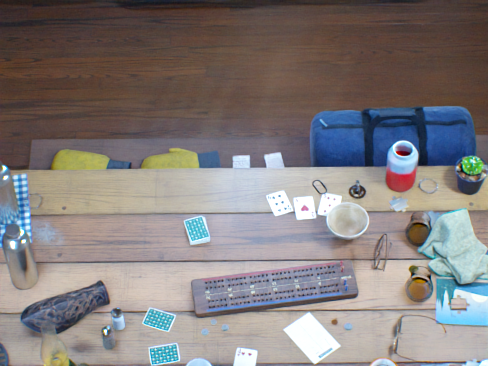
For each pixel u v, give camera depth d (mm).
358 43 5983
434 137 4801
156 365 4203
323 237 4468
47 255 4447
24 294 4361
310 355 4213
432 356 4204
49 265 4424
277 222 4506
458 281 4337
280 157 5054
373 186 4583
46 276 4399
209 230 4492
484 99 5786
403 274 4379
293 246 4449
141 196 4577
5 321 4305
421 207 4530
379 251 4392
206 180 4611
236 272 4395
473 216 4505
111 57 5962
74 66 5936
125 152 5082
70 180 4621
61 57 5968
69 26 6074
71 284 4380
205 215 4528
